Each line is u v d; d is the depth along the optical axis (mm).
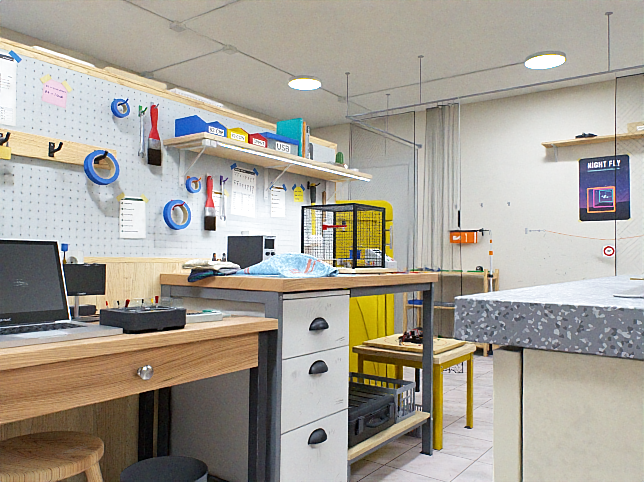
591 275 4964
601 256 4920
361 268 2311
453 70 4735
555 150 5182
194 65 4700
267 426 1654
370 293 2103
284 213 2570
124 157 1874
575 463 325
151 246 1961
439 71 4766
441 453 2555
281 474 1664
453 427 2954
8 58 1563
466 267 5673
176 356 1332
